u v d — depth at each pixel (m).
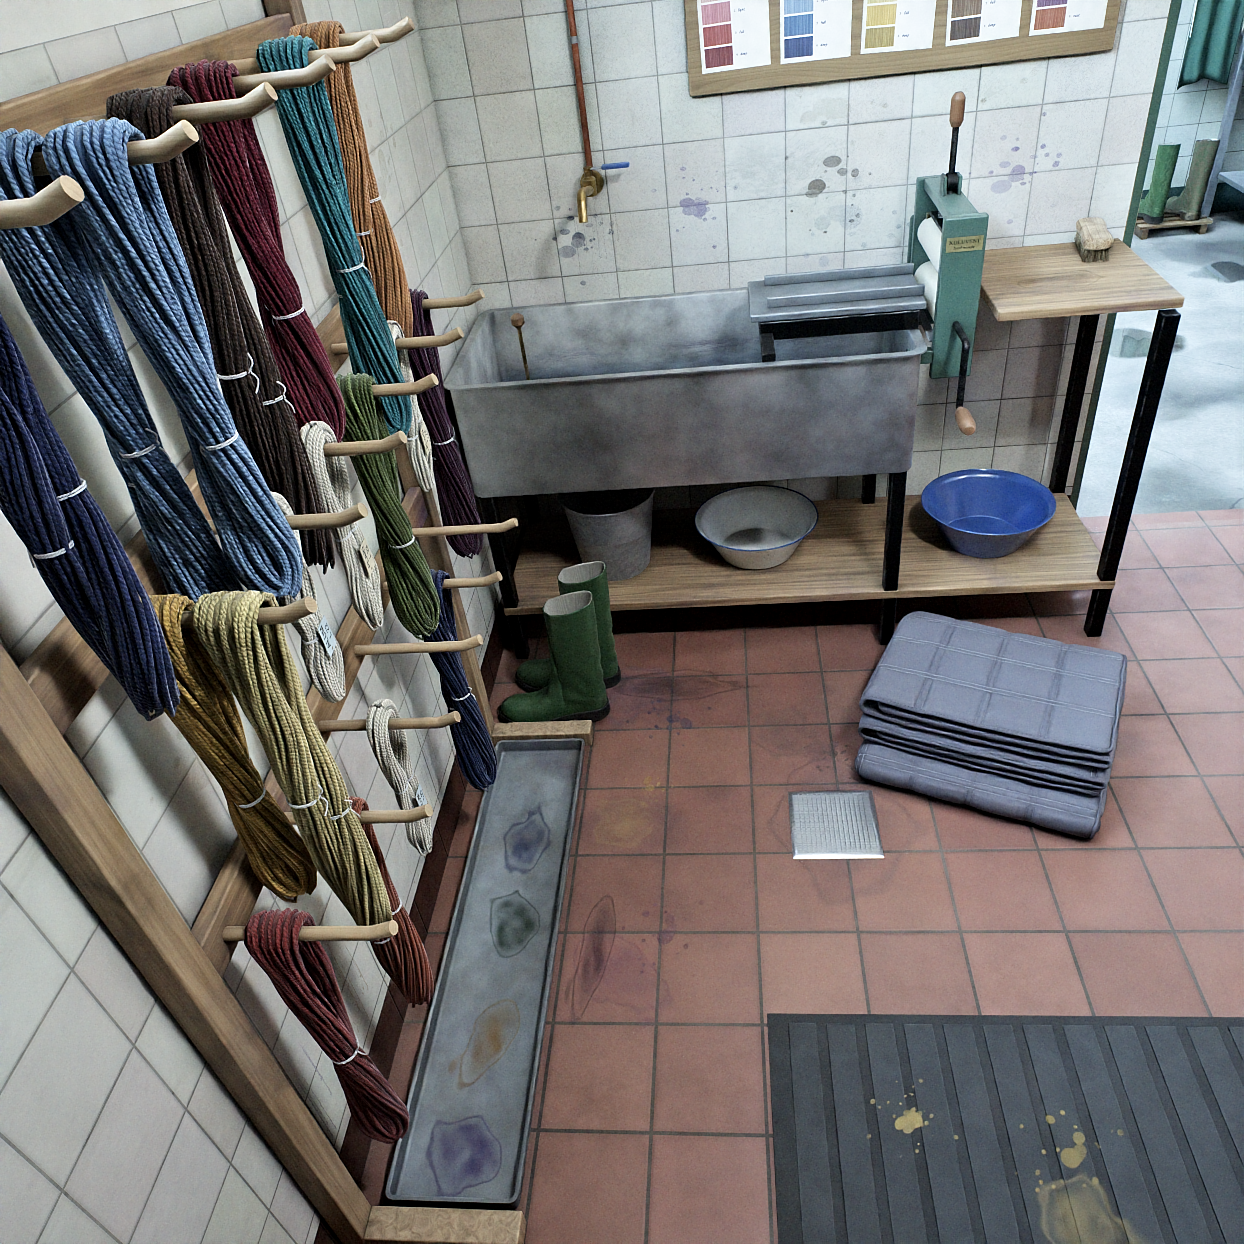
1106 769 1.969
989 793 2.069
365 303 1.407
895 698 2.109
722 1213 1.544
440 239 2.336
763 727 2.407
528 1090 1.734
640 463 2.299
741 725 2.421
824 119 2.298
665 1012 1.829
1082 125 2.267
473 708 1.917
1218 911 1.869
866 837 2.101
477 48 2.258
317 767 1.117
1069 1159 1.545
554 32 2.226
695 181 2.404
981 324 2.575
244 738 1.114
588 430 2.255
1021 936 1.873
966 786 2.091
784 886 2.025
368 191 1.498
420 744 2.038
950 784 2.103
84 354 0.888
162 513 1.002
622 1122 1.675
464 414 2.252
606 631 2.476
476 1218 1.536
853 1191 1.542
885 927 1.921
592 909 2.032
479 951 1.976
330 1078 1.546
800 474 2.287
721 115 2.308
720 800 2.232
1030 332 2.579
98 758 1.027
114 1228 1.021
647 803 2.250
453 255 2.441
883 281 2.272
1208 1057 1.647
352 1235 1.524
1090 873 1.968
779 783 2.254
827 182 2.384
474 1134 1.681
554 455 2.303
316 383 1.306
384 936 1.147
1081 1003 1.753
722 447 2.258
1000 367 2.645
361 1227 1.529
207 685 1.065
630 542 2.577
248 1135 1.293
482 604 2.572
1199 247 4.704
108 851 0.967
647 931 1.975
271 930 1.152
